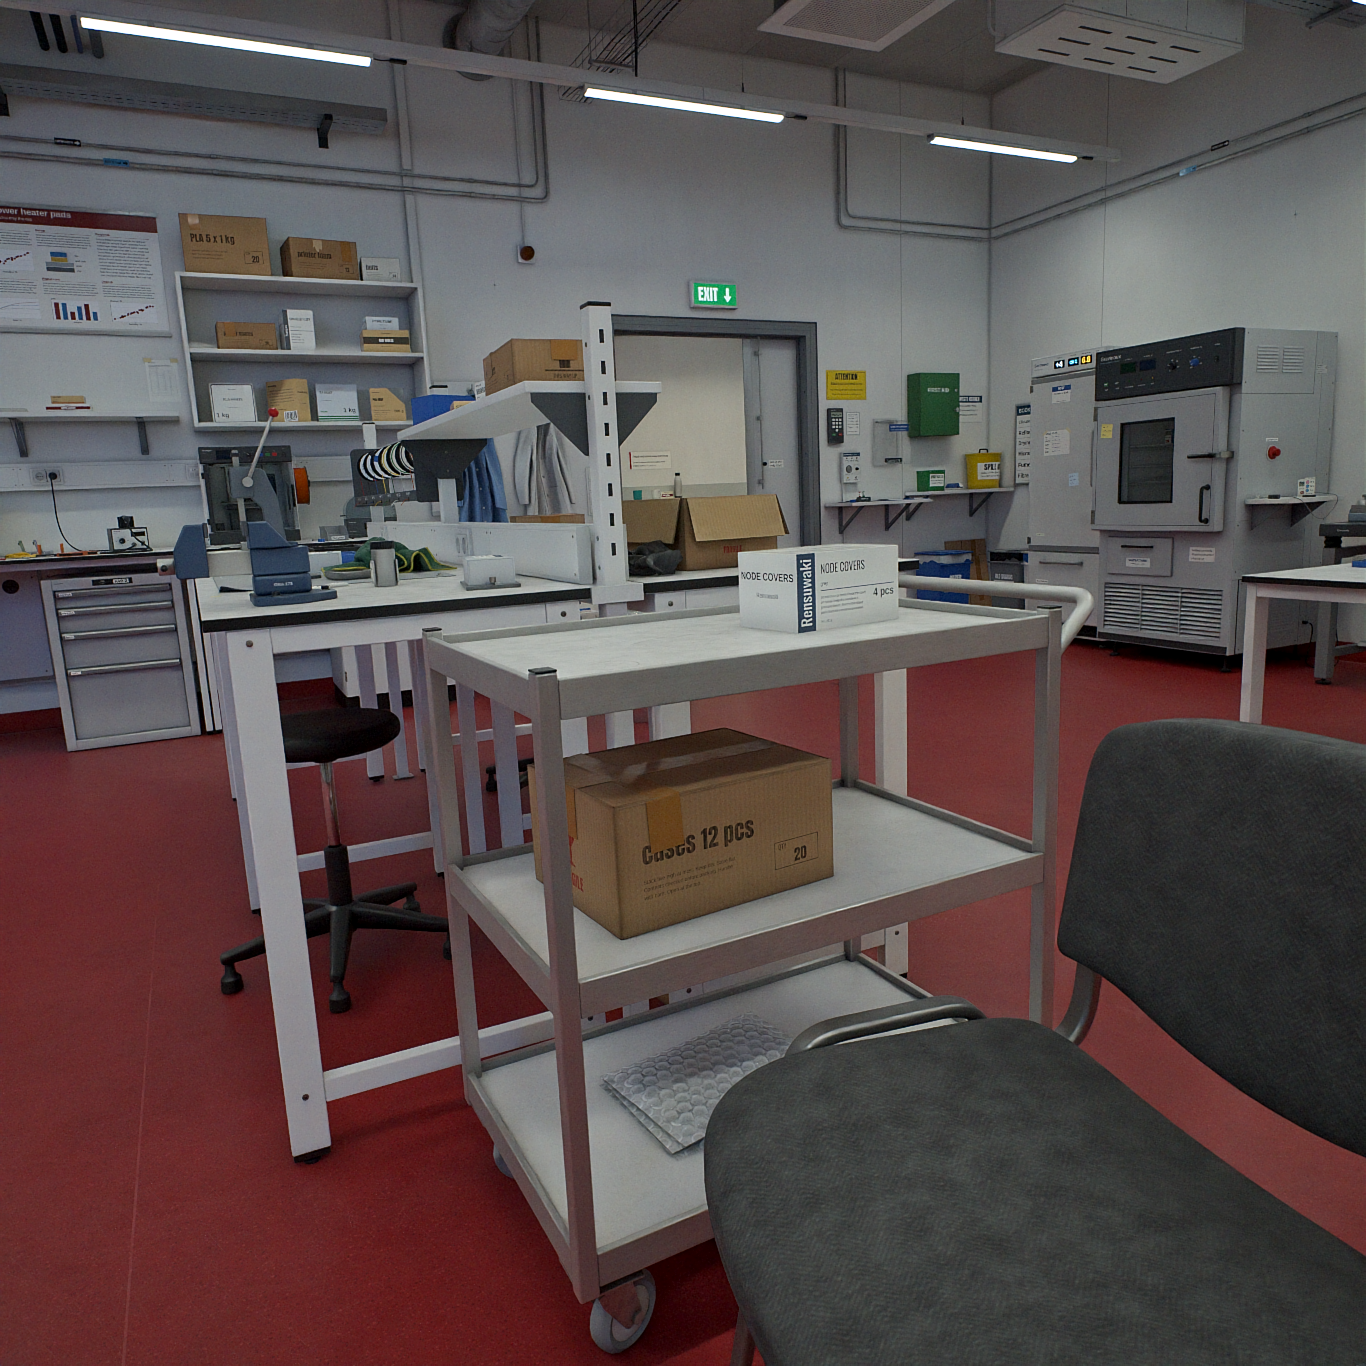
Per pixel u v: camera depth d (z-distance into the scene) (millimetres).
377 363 5707
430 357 5856
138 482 5235
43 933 2628
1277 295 5616
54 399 4926
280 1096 1843
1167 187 6139
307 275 5230
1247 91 5631
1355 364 5291
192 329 5287
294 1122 1624
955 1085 965
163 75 5094
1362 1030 791
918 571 7526
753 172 6579
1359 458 5329
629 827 1222
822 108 5374
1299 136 5408
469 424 2270
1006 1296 720
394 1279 1393
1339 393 5381
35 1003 2245
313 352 5278
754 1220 850
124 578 4689
